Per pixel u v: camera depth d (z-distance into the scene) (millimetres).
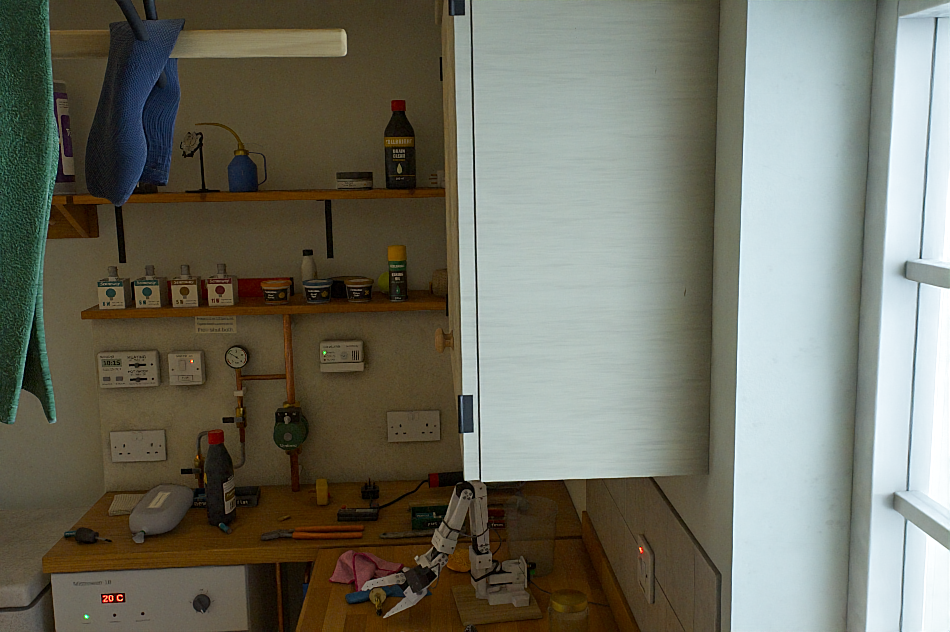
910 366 1057
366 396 2611
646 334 1192
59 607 2229
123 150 942
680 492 1373
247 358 2526
